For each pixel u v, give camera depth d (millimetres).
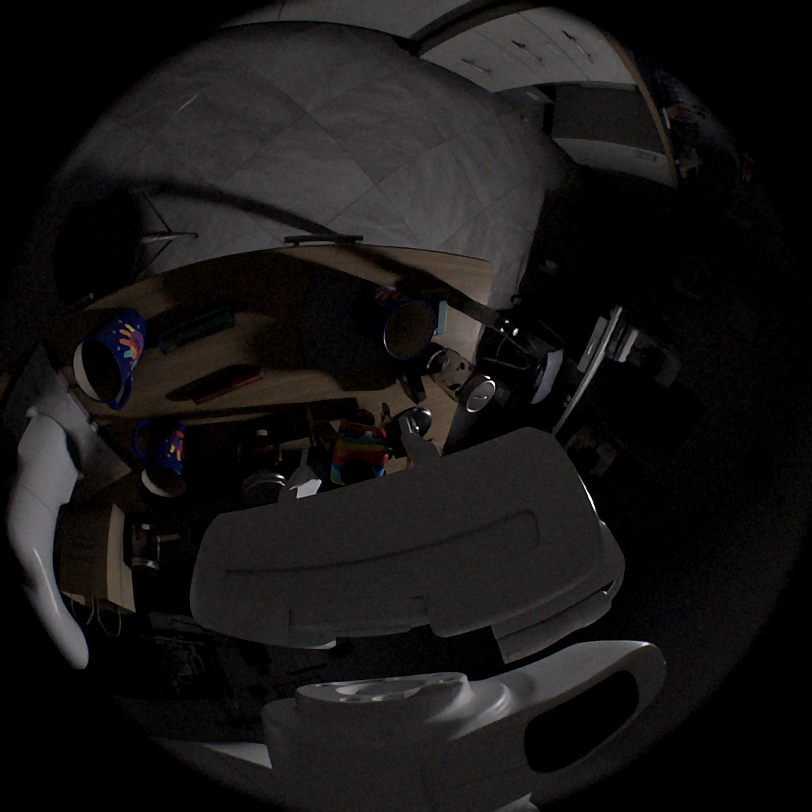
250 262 234
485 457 101
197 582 70
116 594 125
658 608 999
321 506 103
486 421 2534
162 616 1119
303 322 324
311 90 330
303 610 57
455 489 94
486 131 700
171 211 409
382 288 330
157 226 406
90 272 156
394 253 326
